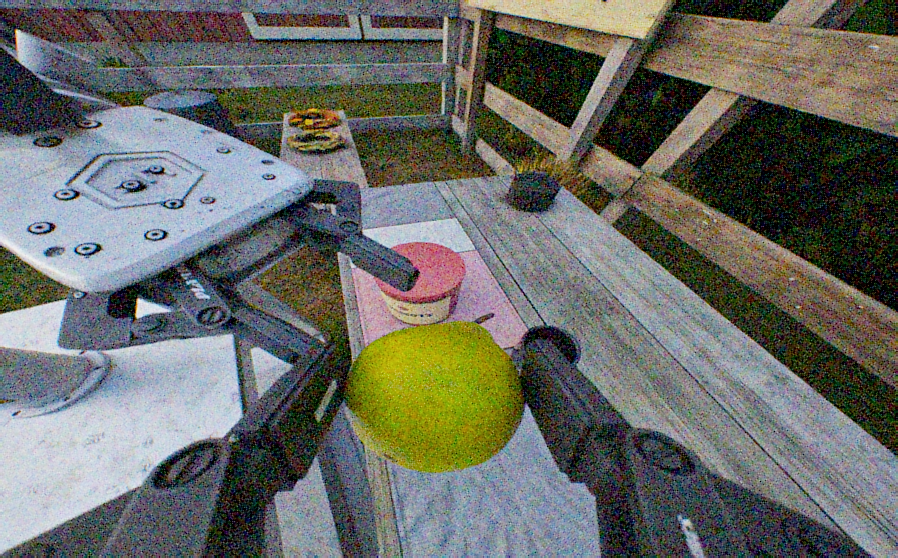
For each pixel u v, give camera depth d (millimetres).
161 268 87
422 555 239
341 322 1162
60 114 91
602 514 53
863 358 609
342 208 132
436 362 76
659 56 807
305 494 605
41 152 92
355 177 1205
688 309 435
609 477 52
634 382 351
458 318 408
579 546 246
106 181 93
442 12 1806
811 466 295
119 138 102
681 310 433
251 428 51
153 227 88
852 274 1099
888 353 575
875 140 843
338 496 648
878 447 310
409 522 253
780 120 1139
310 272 1343
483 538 248
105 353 413
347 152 1372
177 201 94
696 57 728
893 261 943
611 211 1162
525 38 1995
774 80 611
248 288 599
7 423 347
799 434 316
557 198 649
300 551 545
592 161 1151
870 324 586
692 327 412
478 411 71
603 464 52
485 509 261
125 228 86
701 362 374
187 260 99
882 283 973
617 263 502
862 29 778
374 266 126
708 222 815
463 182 686
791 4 573
